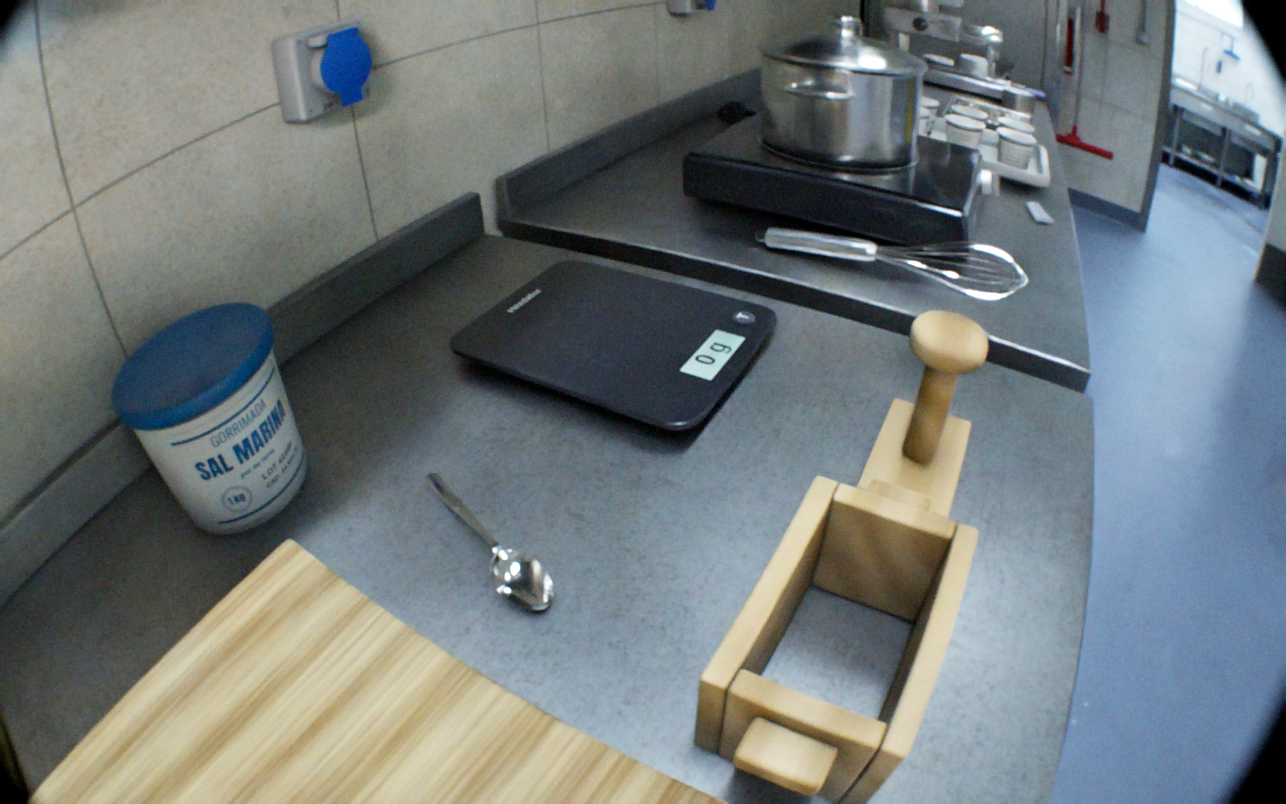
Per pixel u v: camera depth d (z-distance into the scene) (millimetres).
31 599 321
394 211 645
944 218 614
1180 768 825
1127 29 2394
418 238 652
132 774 213
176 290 452
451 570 368
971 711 272
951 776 246
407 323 589
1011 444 423
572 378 478
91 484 389
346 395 507
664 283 583
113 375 415
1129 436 1675
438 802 229
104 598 334
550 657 322
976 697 278
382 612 309
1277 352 1999
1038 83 1698
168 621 327
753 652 254
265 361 371
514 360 500
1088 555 336
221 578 358
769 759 213
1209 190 4062
